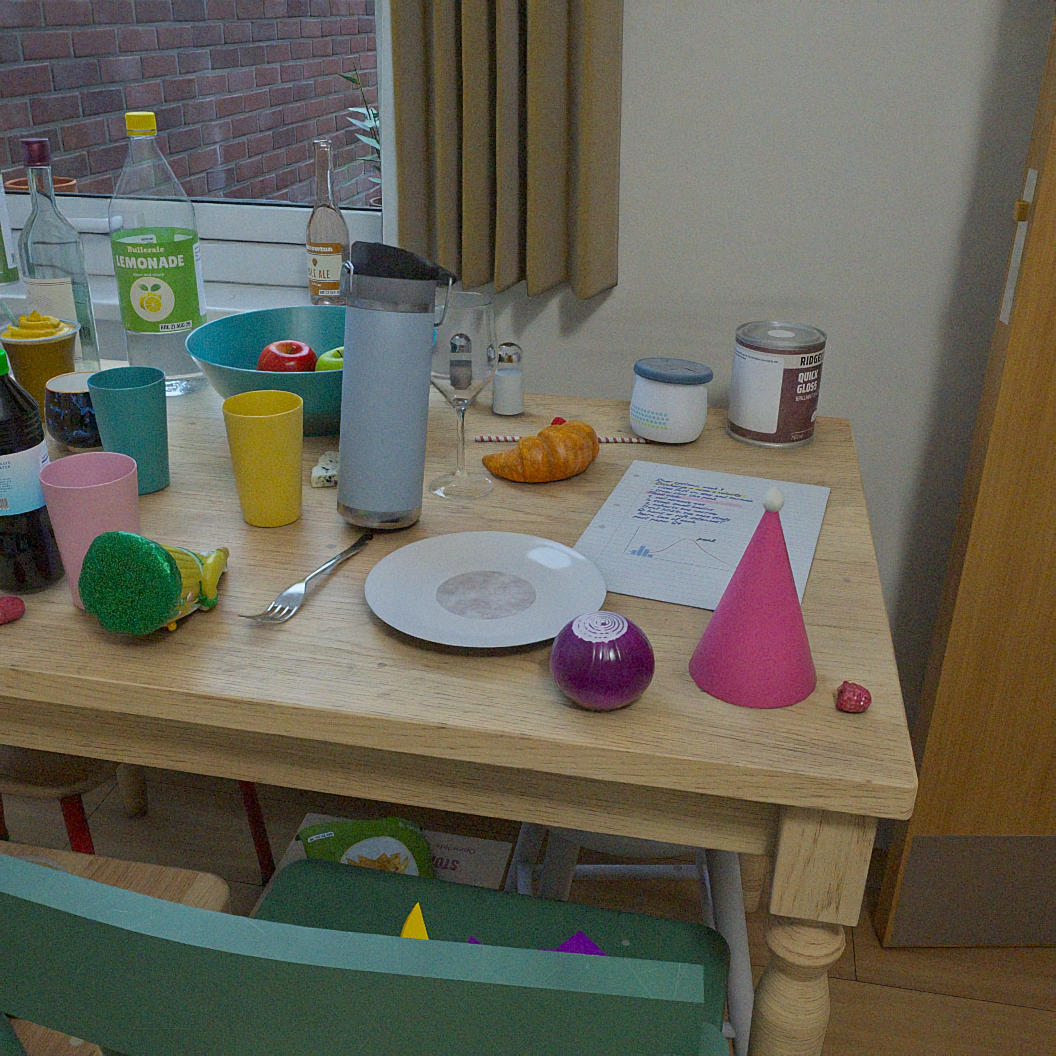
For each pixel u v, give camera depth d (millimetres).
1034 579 1311
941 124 1323
